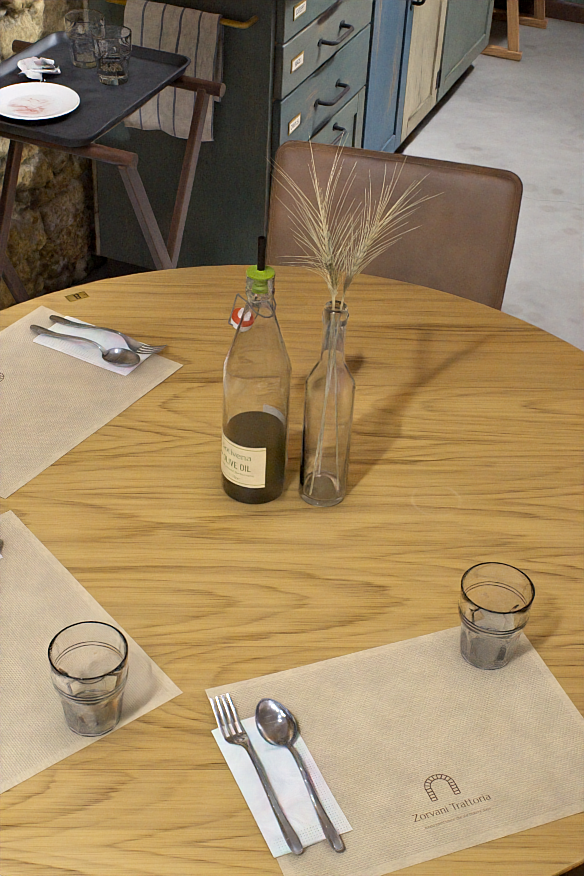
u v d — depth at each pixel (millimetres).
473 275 2281
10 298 3183
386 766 1330
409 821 1278
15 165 2823
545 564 1584
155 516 1622
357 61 3428
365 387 1864
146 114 3057
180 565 1553
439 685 1421
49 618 1474
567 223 3901
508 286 3591
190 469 1698
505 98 4635
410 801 1297
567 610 1522
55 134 2358
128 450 1724
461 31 4366
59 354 1895
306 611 1502
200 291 2053
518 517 1652
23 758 1318
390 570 1563
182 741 1344
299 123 3146
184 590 1520
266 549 1583
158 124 3067
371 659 1447
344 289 1491
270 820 1268
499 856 1252
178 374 1869
